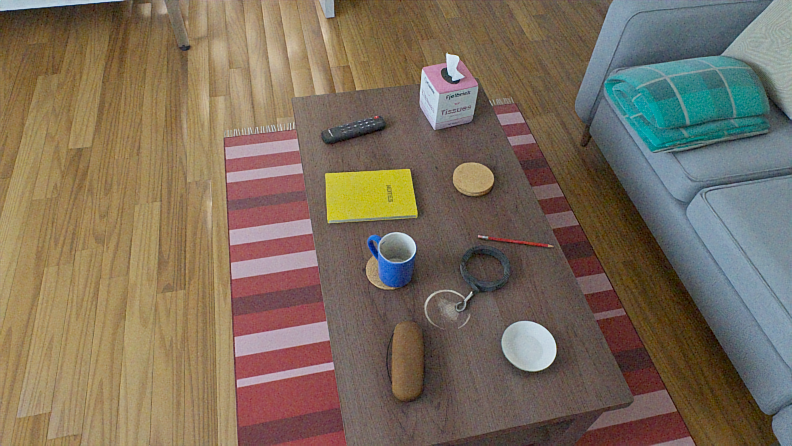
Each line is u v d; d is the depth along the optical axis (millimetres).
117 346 1564
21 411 1445
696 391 1546
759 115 1548
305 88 2278
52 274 1699
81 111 2145
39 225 1809
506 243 1287
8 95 2186
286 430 1434
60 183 1921
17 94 2191
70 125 2096
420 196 1365
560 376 1094
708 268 1477
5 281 1678
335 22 2574
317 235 1281
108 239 1786
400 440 1008
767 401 1346
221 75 2309
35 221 1818
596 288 1733
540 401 1062
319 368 1540
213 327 1611
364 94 1592
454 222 1319
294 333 1602
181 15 2316
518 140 2127
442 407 1048
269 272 1724
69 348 1555
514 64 2429
